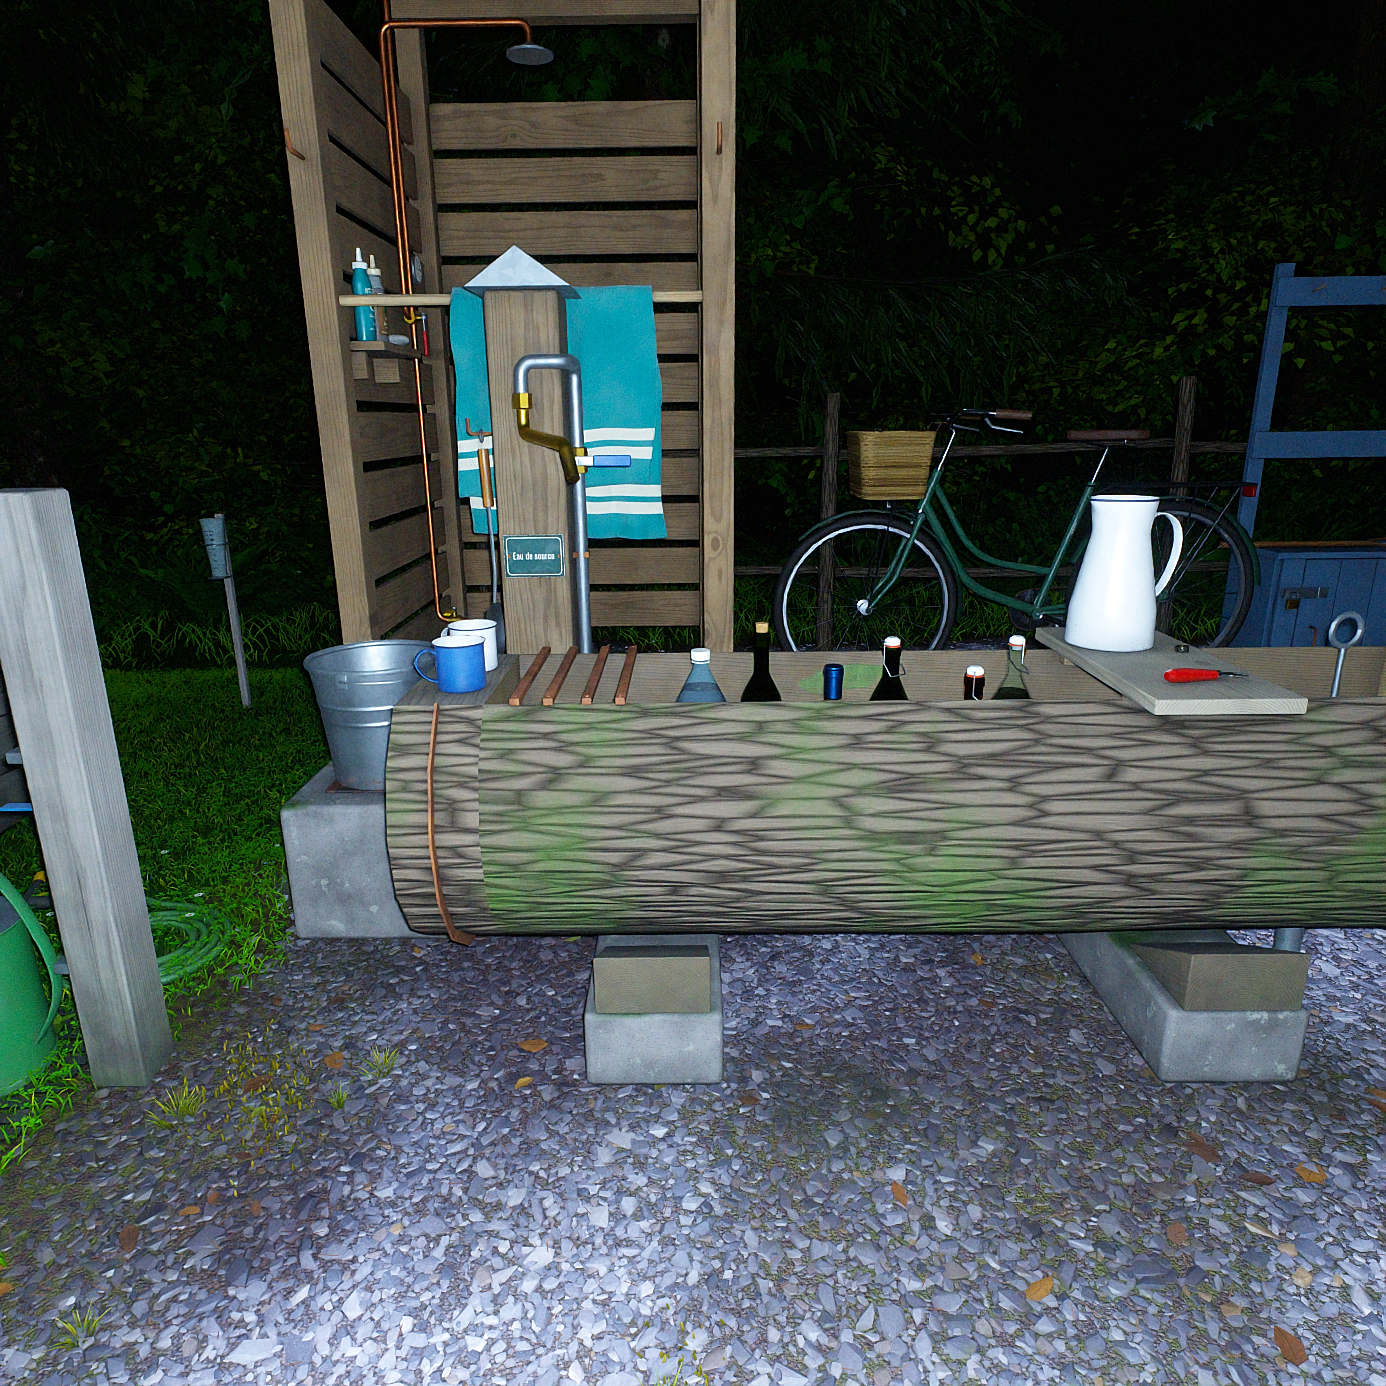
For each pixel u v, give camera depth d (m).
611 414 2.105
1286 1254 1.196
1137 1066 1.549
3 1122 1.445
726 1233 1.244
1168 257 6.809
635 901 1.495
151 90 6.967
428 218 2.827
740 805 1.429
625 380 2.096
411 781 1.433
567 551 1.901
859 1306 1.145
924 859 1.444
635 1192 1.320
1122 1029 1.652
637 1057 1.492
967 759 1.430
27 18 5.893
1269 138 5.269
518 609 1.933
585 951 1.913
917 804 1.428
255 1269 1.206
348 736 1.880
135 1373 1.077
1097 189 14.206
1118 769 1.422
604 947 1.659
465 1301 1.158
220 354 12.432
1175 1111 1.463
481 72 7.370
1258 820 1.419
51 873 1.415
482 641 1.563
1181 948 1.534
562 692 1.799
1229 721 1.446
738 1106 1.479
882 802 1.428
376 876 1.900
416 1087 1.511
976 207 8.181
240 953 1.913
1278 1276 1.181
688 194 2.841
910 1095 1.486
